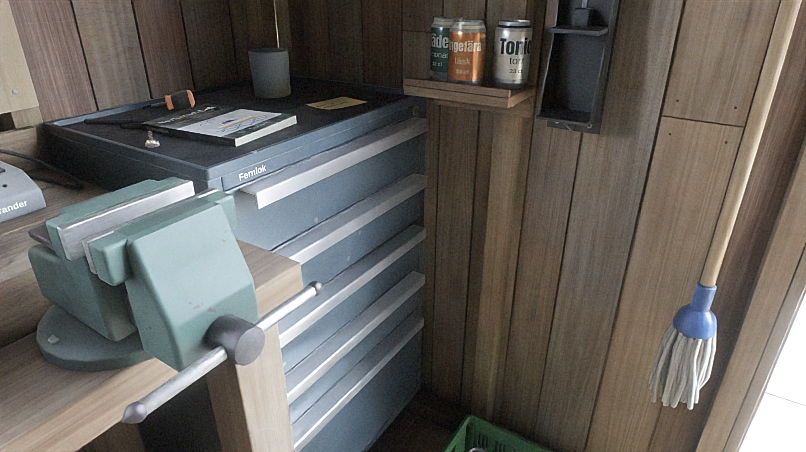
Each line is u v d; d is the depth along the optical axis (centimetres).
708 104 86.2
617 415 119.5
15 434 36.1
